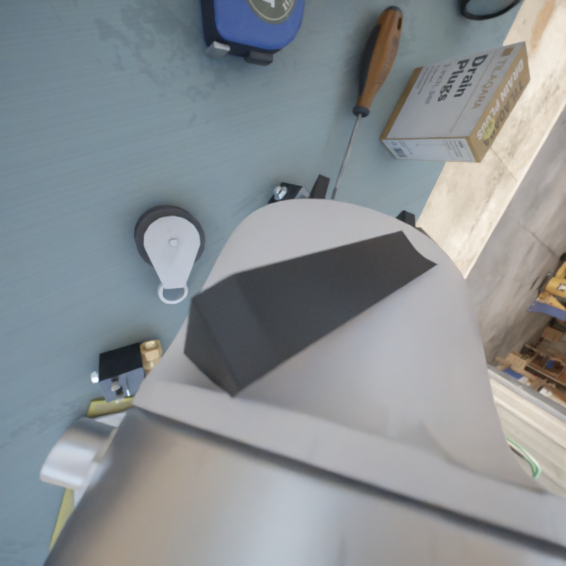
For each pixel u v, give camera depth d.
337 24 0.242
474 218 2.305
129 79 0.184
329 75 0.259
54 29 0.157
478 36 0.342
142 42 0.179
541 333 8.433
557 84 2.068
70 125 0.178
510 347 6.353
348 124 0.295
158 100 0.197
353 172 0.329
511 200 2.567
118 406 0.288
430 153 0.302
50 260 0.204
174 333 0.291
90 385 0.265
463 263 2.601
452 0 0.297
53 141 0.177
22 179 0.177
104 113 0.184
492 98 0.237
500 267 3.284
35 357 0.227
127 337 0.264
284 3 0.180
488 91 0.240
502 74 0.235
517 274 3.848
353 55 0.263
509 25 0.365
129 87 0.185
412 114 0.297
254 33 0.178
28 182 0.179
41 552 0.324
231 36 0.173
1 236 0.183
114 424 0.286
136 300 0.253
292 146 0.270
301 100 0.255
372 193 0.363
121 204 0.213
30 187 0.180
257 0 0.171
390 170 0.363
